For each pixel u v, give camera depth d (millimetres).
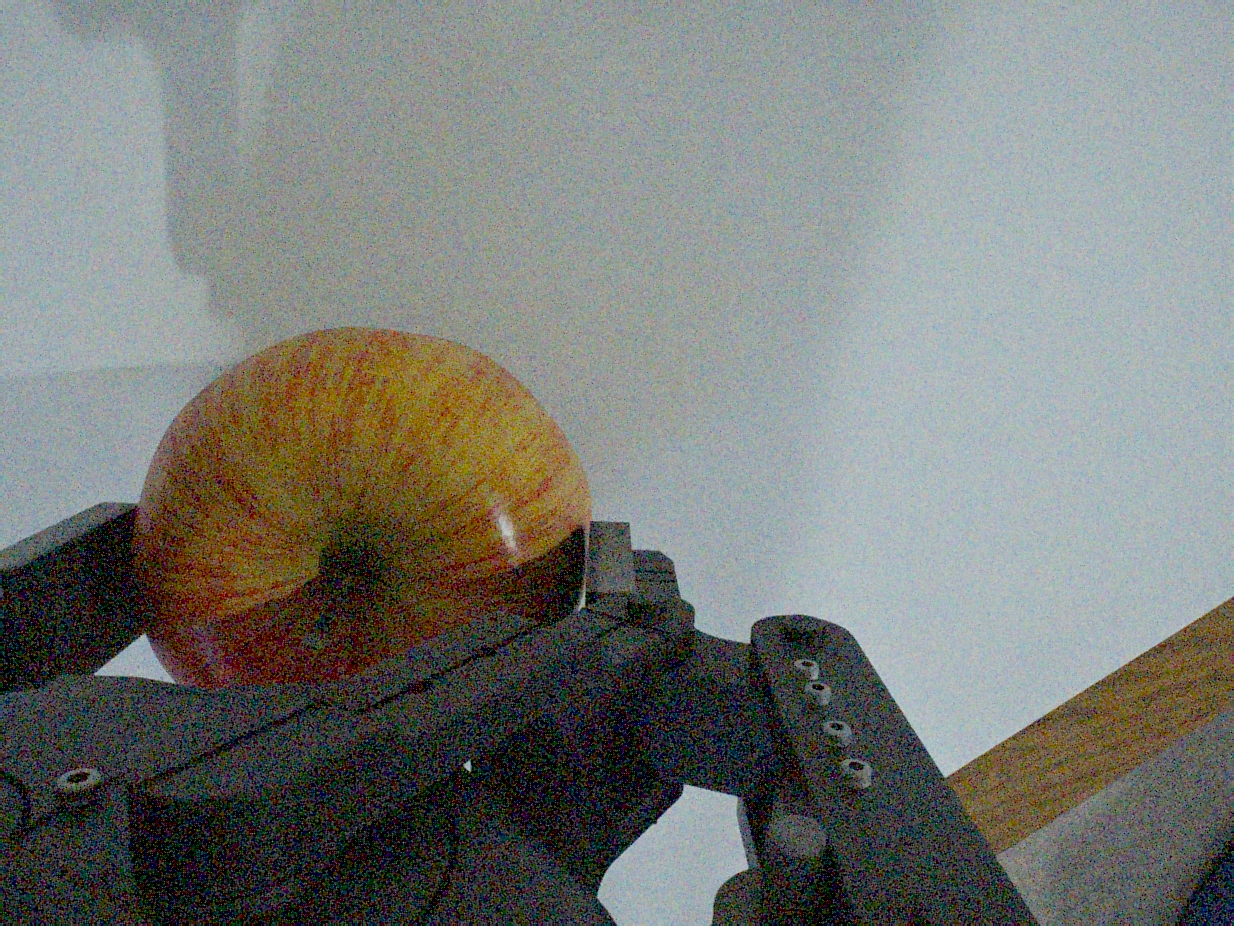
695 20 189
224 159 183
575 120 189
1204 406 215
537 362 196
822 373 203
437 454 129
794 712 87
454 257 191
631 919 217
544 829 91
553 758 89
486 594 132
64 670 129
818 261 200
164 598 129
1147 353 211
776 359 202
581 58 188
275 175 184
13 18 175
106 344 185
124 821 67
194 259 185
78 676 91
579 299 195
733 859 218
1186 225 208
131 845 59
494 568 132
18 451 186
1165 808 1105
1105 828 1100
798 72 193
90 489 189
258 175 184
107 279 184
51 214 181
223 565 129
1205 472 218
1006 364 208
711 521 205
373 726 66
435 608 133
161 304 185
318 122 184
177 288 185
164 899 58
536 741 90
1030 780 227
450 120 187
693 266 197
